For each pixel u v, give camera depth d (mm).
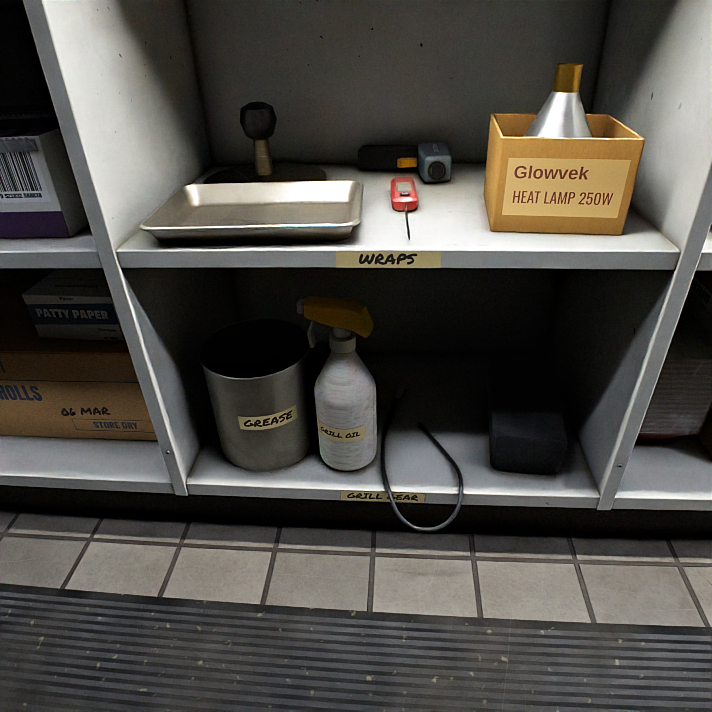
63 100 483
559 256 537
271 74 780
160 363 684
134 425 833
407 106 791
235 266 569
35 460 818
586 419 785
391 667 669
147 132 635
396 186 674
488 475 766
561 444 719
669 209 547
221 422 760
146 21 623
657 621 709
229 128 827
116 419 828
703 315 807
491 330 997
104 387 793
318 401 728
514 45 736
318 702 636
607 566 783
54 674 669
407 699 636
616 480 702
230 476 780
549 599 743
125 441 849
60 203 584
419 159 752
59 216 591
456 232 581
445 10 719
